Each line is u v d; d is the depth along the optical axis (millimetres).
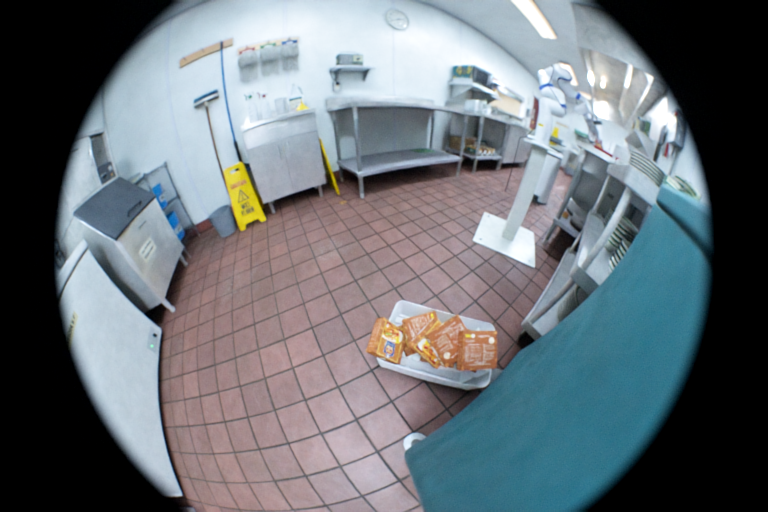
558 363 180
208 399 417
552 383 149
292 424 448
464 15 903
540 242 1211
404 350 644
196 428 272
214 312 783
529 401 161
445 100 2025
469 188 1917
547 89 492
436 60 1526
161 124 543
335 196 1756
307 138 1293
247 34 510
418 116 2039
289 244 1225
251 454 296
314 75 1180
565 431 55
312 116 1189
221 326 724
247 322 767
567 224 974
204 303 814
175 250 884
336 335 758
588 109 437
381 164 1697
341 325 796
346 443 418
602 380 62
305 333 757
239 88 884
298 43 850
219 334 687
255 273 1021
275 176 1343
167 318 664
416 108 1861
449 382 502
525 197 966
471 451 141
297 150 1313
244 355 635
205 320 730
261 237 1302
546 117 591
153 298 541
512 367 385
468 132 2614
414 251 1152
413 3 785
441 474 119
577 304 439
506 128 2079
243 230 1396
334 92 1403
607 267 341
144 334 379
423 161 1797
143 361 280
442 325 546
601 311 150
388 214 1475
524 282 931
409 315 776
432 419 487
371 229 1328
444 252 1141
